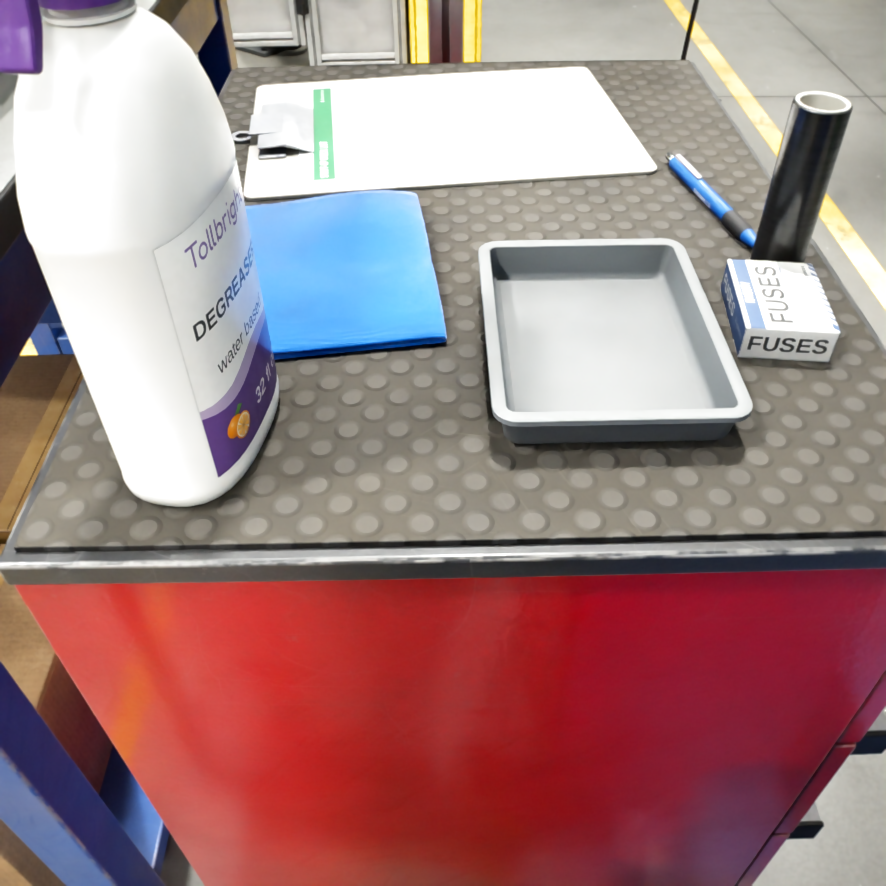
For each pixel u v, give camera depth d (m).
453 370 0.461
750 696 0.468
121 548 0.375
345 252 0.533
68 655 0.430
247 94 0.763
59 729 0.841
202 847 0.617
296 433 0.426
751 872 0.678
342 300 0.496
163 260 0.304
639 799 0.565
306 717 0.477
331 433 0.426
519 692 0.460
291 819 0.581
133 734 0.491
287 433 0.426
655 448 0.414
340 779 0.536
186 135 0.302
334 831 0.597
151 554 0.375
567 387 0.445
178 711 0.471
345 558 0.372
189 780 0.535
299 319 0.484
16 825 0.663
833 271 0.538
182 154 0.301
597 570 0.377
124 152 0.278
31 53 0.247
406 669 0.442
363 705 0.468
